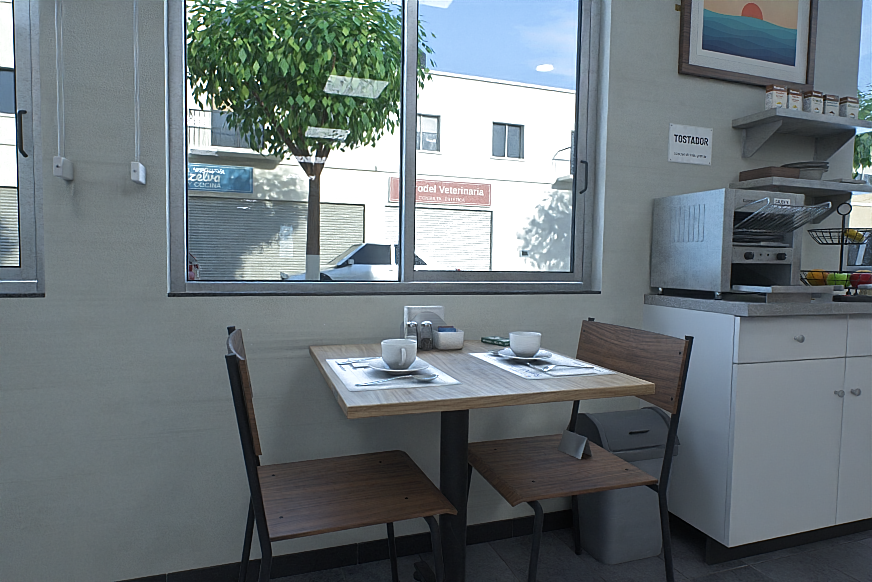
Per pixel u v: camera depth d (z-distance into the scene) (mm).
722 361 1743
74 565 1504
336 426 1725
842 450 1874
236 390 1014
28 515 1461
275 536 1087
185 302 1558
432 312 1654
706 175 2160
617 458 1551
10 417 1434
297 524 1136
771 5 2203
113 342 1503
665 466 1380
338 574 1708
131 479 1539
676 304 1931
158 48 1496
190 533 1600
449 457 1394
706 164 2153
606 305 2039
